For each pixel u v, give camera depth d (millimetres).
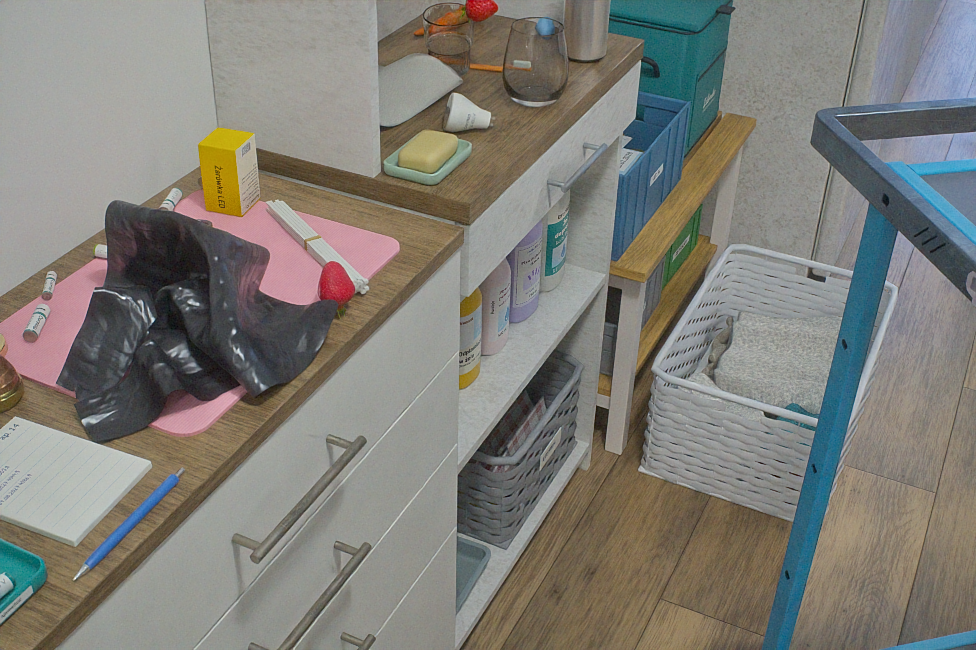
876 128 1271
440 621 1672
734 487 2207
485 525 2007
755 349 2436
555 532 2154
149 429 1042
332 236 1320
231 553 1073
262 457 1078
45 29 1170
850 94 2559
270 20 1353
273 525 1133
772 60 2598
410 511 1450
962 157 3492
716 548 2128
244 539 1064
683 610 2004
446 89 1599
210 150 1312
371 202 1425
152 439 1031
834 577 2073
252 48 1386
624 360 2210
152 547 945
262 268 1210
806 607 2014
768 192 2766
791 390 2276
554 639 1946
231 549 1071
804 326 2486
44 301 1200
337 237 1319
